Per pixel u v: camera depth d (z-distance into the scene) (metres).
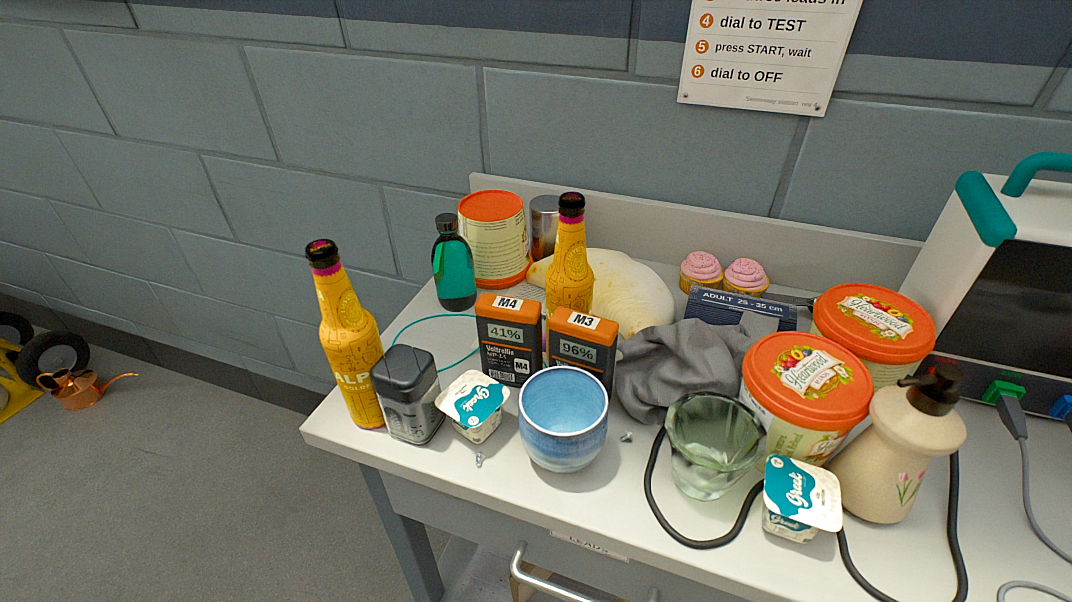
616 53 0.676
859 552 0.464
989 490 0.509
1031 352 0.524
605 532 0.482
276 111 0.939
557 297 0.563
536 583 0.550
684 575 0.475
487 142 0.827
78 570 1.304
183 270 1.390
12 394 1.752
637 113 0.715
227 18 0.856
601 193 0.786
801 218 0.721
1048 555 0.460
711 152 0.711
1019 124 0.575
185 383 1.786
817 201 0.700
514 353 0.581
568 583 0.957
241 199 1.125
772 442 0.491
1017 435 0.510
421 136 0.862
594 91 0.717
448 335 0.693
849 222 0.702
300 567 1.300
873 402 0.441
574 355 0.547
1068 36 0.519
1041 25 0.521
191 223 1.246
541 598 0.938
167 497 1.455
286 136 0.967
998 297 0.503
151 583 1.277
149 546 1.348
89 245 1.487
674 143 0.722
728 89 0.650
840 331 0.526
